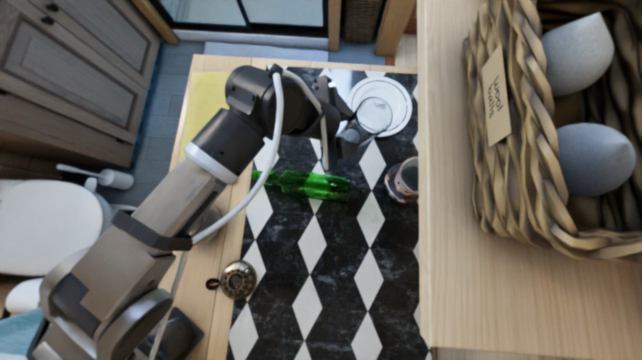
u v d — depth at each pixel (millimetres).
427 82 219
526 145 134
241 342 526
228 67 669
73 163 1474
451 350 468
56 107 1066
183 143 615
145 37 1528
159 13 1518
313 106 303
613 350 174
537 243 130
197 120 626
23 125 972
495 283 184
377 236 572
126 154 1465
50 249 993
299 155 613
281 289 548
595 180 144
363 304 541
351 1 1404
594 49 154
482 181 178
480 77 185
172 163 612
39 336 242
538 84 126
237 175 256
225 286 534
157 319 250
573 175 148
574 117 205
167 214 226
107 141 1337
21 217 1020
